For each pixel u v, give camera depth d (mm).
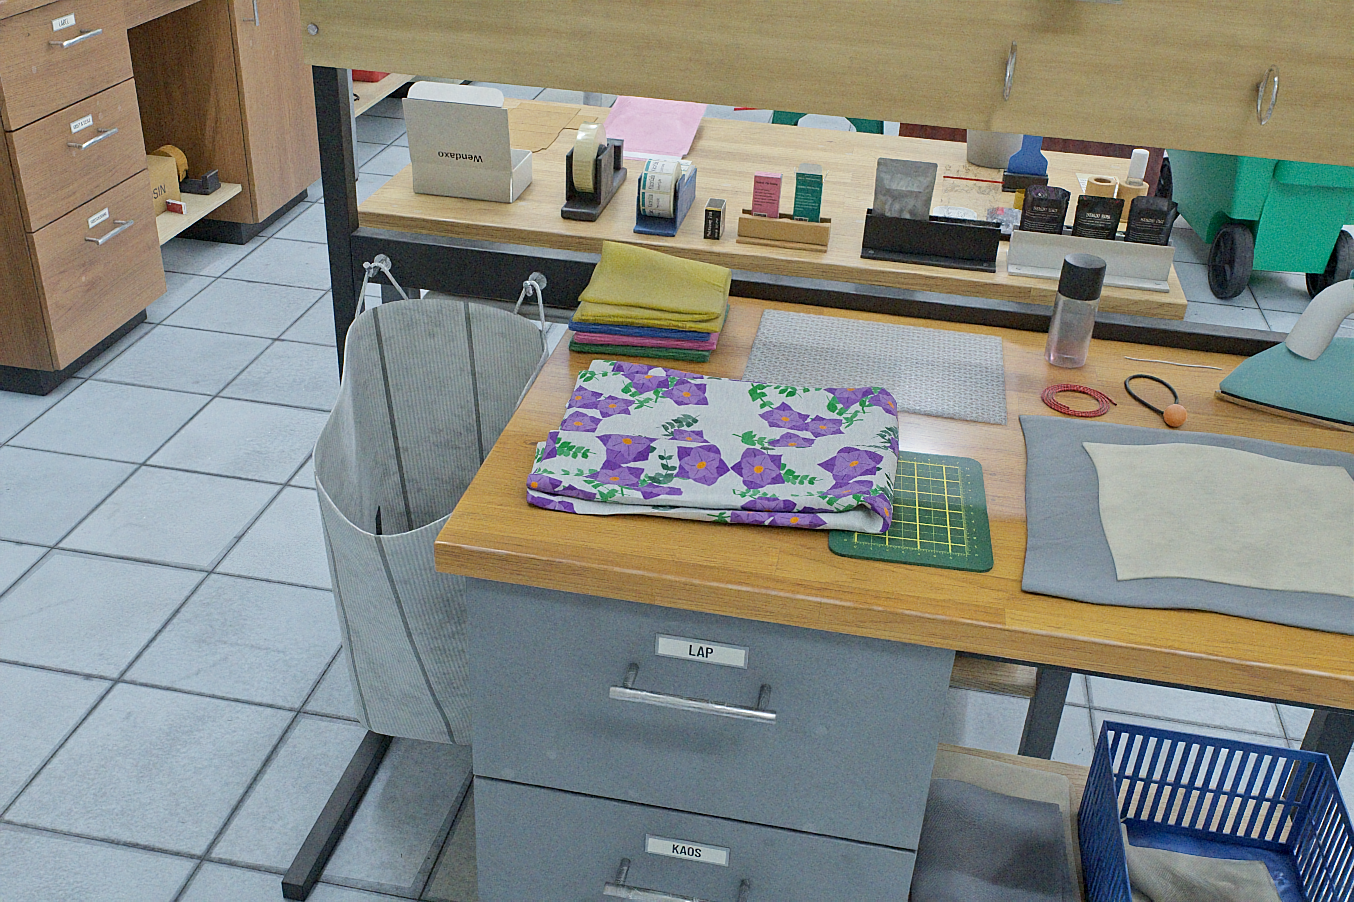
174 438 2702
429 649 1528
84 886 1707
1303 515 1142
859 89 1354
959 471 1181
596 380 1283
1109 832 1441
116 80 2835
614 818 1179
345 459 1527
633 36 1370
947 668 1033
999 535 1099
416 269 1568
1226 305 3578
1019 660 1051
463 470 1766
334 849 1781
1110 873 1406
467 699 1660
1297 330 1287
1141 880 1512
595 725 1130
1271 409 1312
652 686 1097
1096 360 1404
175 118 3460
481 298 1756
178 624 2181
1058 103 1325
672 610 1055
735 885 1192
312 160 3840
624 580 1035
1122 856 1359
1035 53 1306
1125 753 1555
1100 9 1275
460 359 1645
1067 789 1637
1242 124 1302
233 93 3396
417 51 1420
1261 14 1252
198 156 3501
